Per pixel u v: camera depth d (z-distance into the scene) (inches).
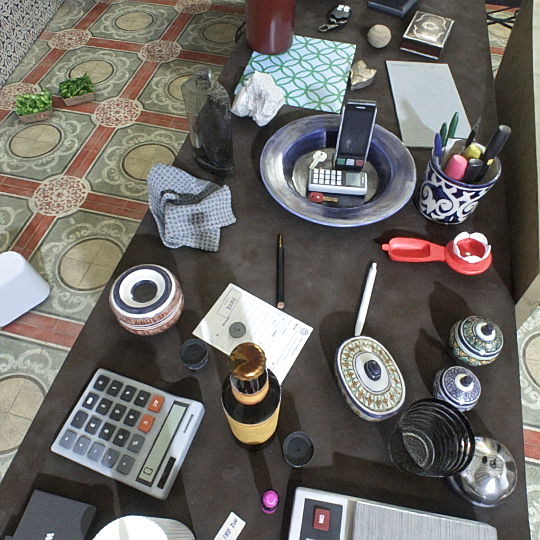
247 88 31.28
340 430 20.75
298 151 30.34
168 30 111.40
